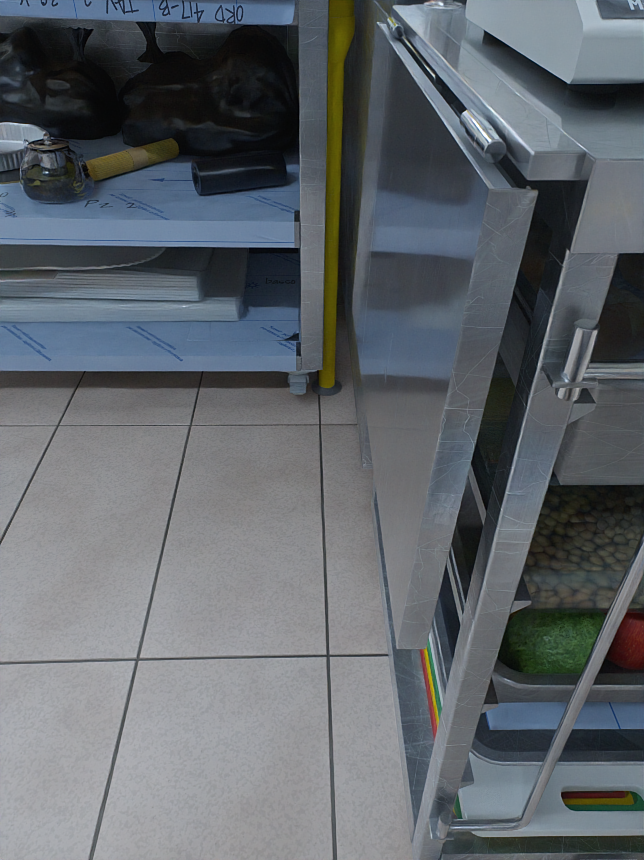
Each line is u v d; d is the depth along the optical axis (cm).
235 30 161.0
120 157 153.2
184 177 155.4
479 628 46.5
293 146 177.1
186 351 154.5
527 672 57.4
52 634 110.9
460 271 32.7
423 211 42.6
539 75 40.6
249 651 108.7
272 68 158.0
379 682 104.7
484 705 53.1
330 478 142.8
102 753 95.4
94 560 123.6
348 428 157.1
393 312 54.1
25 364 153.0
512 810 68.5
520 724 66.6
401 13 65.2
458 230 33.3
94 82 172.2
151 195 145.0
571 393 32.1
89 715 99.9
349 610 115.5
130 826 88.0
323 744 96.8
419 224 43.8
